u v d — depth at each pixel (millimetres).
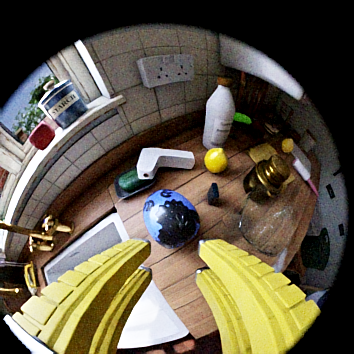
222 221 259
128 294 65
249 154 292
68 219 348
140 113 242
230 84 106
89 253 451
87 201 349
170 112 276
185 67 117
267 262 200
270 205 239
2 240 178
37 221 298
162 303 243
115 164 350
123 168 357
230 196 271
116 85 137
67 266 436
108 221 334
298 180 225
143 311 420
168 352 703
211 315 194
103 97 196
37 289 292
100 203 335
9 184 186
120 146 301
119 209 316
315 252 258
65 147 206
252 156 284
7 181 170
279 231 213
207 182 293
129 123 256
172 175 317
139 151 358
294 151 249
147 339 210
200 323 191
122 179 296
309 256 326
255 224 238
